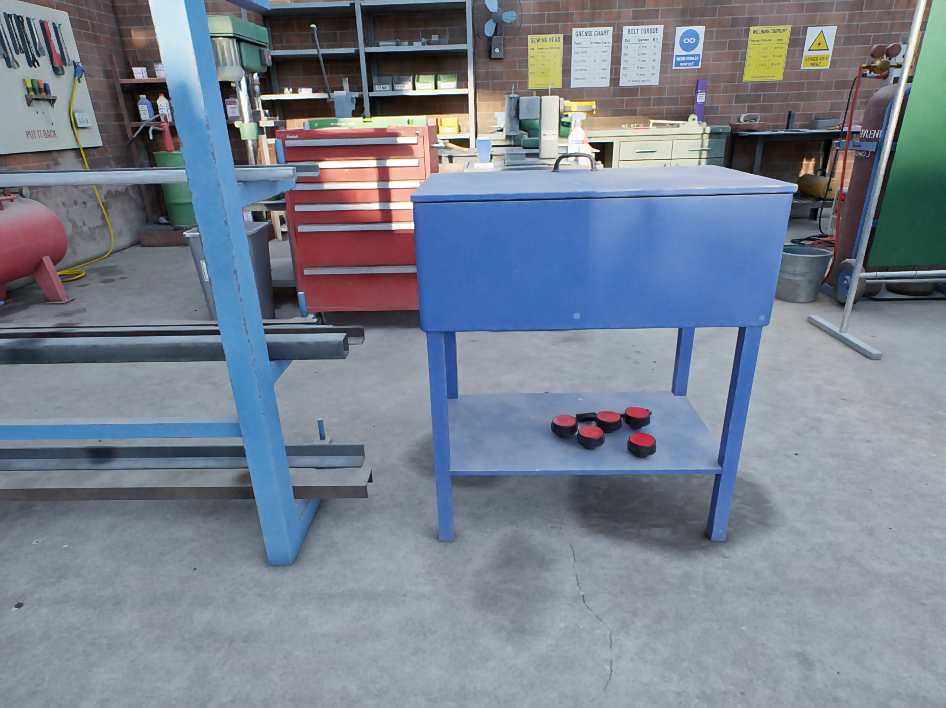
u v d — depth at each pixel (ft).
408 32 16.405
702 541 4.802
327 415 7.016
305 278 9.246
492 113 17.165
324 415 7.018
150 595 4.430
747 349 4.132
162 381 8.077
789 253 10.224
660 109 16.998
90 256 15.275
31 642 4.064
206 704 3.591
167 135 15.898
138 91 17.091
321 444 5.459
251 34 9.799
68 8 14.659
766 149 17.345
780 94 16.760
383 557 4.732
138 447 5.522
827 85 16.638
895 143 9.465
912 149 7.774
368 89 17.008
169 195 16.422
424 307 4.036
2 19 12.525
